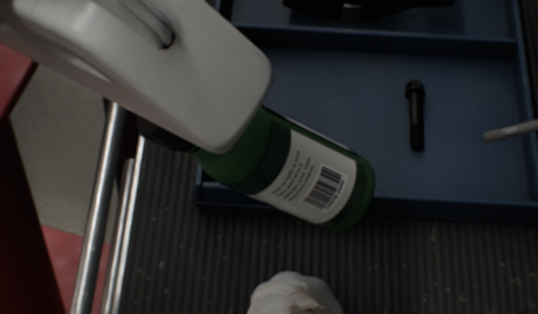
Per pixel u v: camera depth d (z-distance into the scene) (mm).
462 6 669
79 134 1723
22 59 724
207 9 301
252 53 314
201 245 557
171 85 300
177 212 570
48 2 295
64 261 1561
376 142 599
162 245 556
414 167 589
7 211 1011
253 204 568
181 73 300
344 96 619
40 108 1754
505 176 588
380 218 572
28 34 363
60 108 1756
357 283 546
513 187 583
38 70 1805
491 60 641
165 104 301
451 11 666
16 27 366
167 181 582
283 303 489
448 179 585
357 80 627
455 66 637
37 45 357
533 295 546
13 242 1053
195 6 298
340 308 505
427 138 602
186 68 301
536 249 563
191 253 554
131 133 1473
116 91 331
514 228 571
